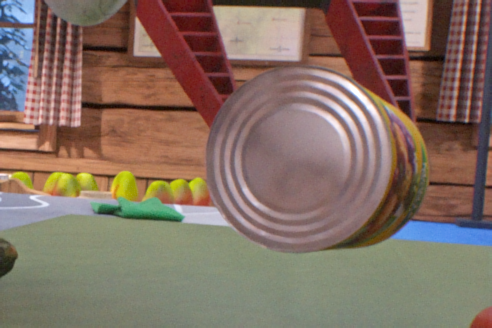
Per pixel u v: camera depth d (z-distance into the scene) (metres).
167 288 0.755
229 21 3.372
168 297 0.711
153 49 3.448
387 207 0.383
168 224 1.341
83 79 3.534
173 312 0.650
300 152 0.378
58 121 3.443
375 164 0.365
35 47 3.430
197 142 3.444
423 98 3.240
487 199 3.211
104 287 0.743
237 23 3.366
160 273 0.838
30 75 3.430
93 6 0.741
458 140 3.217
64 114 3.390
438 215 3.258
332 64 3.305
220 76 0.469
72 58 3.425
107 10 0.753
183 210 1.645
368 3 0.522
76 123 3.407
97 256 0.935
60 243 1.032
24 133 3.585
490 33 1.574
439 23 3.209
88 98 3.536
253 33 3.354
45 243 1.024
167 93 3.458
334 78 0.372
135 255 0.960
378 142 0.364
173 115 3.458
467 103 3.089
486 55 1.581
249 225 0.388
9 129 3.674
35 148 3.577
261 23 3.345
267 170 0.385
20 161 3.557
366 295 0.773
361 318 0.665
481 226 1.577
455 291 0.823
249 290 0.767
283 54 3.333
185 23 0.501
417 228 1.519
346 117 0.370
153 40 0.517
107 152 3.528
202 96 0.472
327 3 0.546
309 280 0.844
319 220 0.375
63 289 0.723
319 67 0.375
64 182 2.341
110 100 3.514
